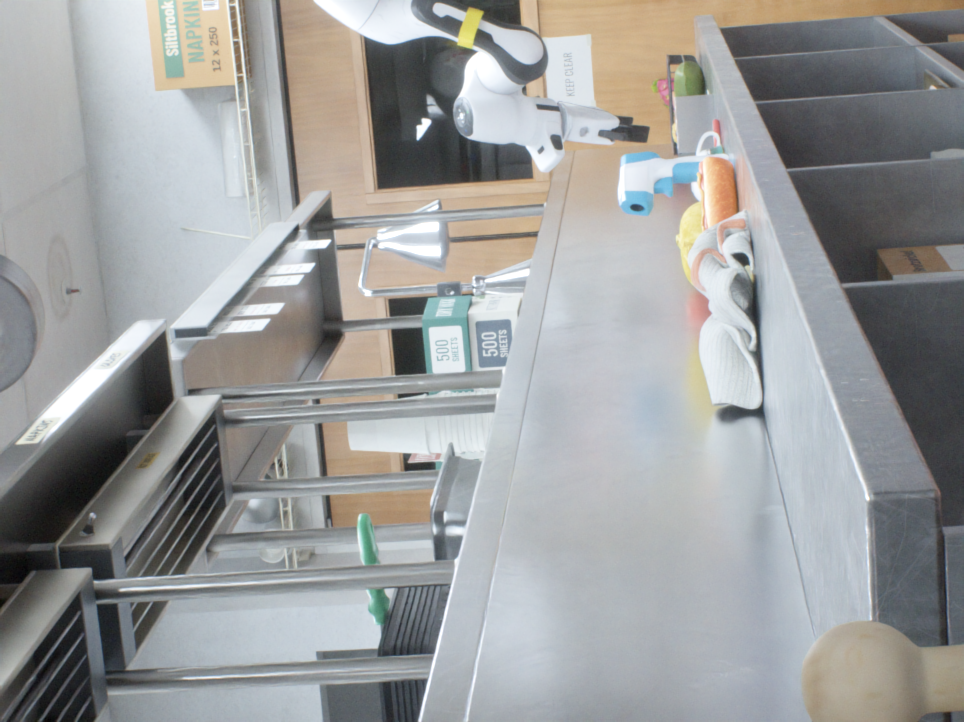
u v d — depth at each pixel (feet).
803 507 6.411
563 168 15.907
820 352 5.510
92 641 7.210
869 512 4.317
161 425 9.091
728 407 8.838
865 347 5.522
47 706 7.209
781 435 7.420
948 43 13.954
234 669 7.428
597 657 6.218
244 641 21.525
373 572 7.306
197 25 20.947
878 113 11.599
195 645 21.569
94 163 22.290
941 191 9.173
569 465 8.189
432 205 15.905
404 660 7.380
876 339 6.792
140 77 22.060
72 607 7.125
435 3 12.509
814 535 5.981
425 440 9.884
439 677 6.159
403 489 9.640
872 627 0.707
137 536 8.661
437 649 6.383
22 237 19.832
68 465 8.417
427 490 22.881
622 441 8.461
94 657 7.222
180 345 10.237
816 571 5.995
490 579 6.967
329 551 23.015
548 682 6.060
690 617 6.478
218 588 7.346
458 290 15.241
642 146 16.743
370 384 10.009
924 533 4.316
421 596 8.025
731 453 8.173
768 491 7.661
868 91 14.054
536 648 6.327
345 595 21.648
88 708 7.201
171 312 22.588
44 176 20.663
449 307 11.112
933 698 0.702
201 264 22.452
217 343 11.366
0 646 6.562
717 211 9.921
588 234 13.092
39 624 6.732
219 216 22.326
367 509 23.003
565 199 14.511
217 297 10.970
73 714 7.209
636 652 6.232
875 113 11.601
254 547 10.226
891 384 6.821
